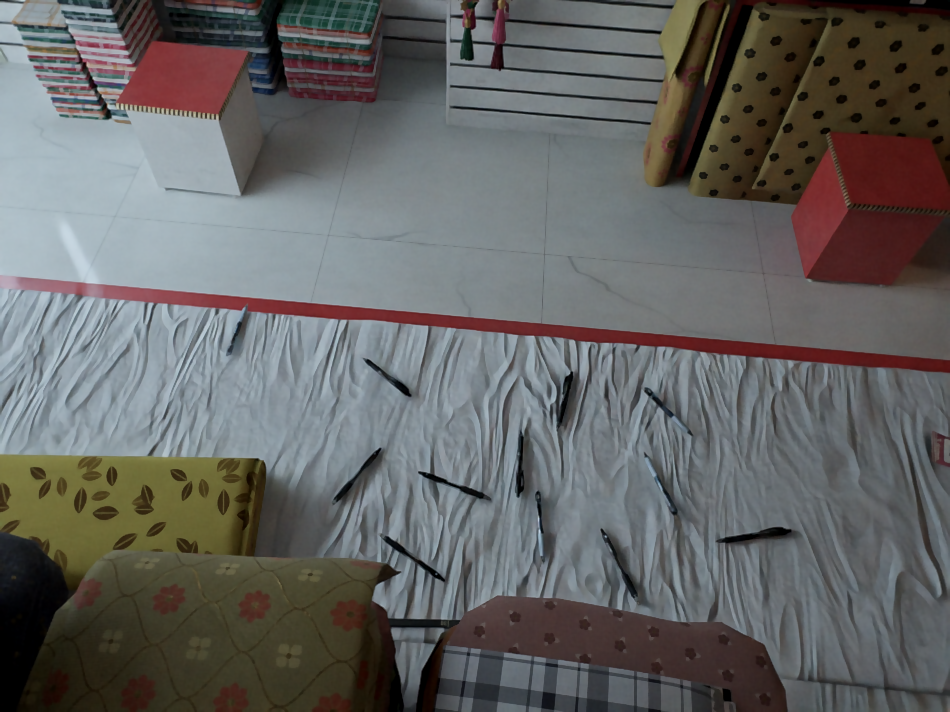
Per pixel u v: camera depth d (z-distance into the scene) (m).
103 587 0.733
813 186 2.052
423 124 2.384
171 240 2.078
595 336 1.658
